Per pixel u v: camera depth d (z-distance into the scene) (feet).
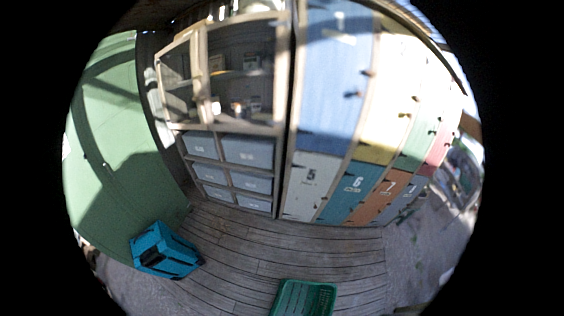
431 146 1.075
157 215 2.169
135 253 0.936
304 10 0.670
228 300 1.734
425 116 0.893
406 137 1.260
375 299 1.220
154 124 2.851
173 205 2.794
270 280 2.330
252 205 3.714
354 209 2.622
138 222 1.523
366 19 0.489
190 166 3.194
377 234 3.061
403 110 1.059
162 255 1.253
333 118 1.509
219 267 2.473
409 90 0.840
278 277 2.403
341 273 2.305
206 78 1.461
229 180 3.223
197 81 1.501
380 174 1.836
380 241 2.815
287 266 2.657
